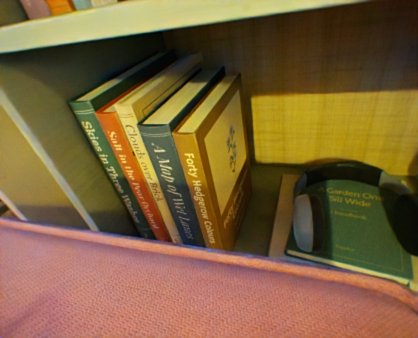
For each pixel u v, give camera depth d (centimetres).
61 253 14.0
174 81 34.9
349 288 10.4
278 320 9.2
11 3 25.2
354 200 42.2
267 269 11.8
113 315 10.5
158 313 10.2
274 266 11.7
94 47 34.6
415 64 39.0
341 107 46.6
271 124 53.4
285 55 44.2
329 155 53.5
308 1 13.3
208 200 31.7
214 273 11.4
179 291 10.9
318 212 32.1
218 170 33.3
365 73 41.9
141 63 41.0
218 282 10.9
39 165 38.9
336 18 38.6
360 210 40.4
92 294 11.4
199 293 10.6
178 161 29.5
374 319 9.0
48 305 11.3
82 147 34.2
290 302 9.8
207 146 29.2
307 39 41.6
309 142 53.1
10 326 10.8
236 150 40.1
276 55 44.6
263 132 55.2
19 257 14.1
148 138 28.2
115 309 10.6
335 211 41.1
